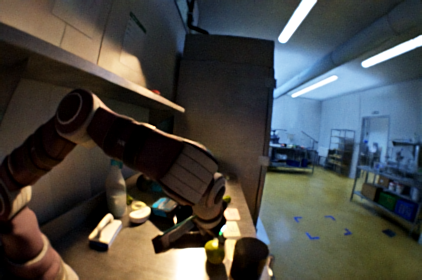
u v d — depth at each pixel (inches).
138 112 37.49
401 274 19.64
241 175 60.10
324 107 267.30
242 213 26.68
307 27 85.86
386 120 236.50
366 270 33.77
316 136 282.51
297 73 170.64
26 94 10.36
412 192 69.28
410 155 84.21
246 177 59.97
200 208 7.67
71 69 9.39
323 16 69.92
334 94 214.48
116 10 22.07
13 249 3.51
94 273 10.27
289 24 85.83
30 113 11.26
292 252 56.07
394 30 35.58
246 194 60.35
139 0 27.98
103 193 22.19
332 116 241.13
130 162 5.17
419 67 55.25
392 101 111.91
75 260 10.75
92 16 17.16
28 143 4.81
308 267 45.80
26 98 10.45
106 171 26.73
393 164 106.66
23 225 4.77
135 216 20.13
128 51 28.98
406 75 78.86
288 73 176.68
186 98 60.21
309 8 67.87
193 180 4.92
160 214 22.15
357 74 126.13
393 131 111.54
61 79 11.86
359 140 171.81
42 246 5.77
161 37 44.01
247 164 59.66
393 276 22.11
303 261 49.63
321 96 242.97
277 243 63.20
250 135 58.95
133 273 11.85
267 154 58.98
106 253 13.36
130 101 28.71
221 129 59.76
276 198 116.19
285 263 50.03
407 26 26.42
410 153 84.44
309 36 95.20
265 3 74.32
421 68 53.94
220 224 8.91
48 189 14.01
